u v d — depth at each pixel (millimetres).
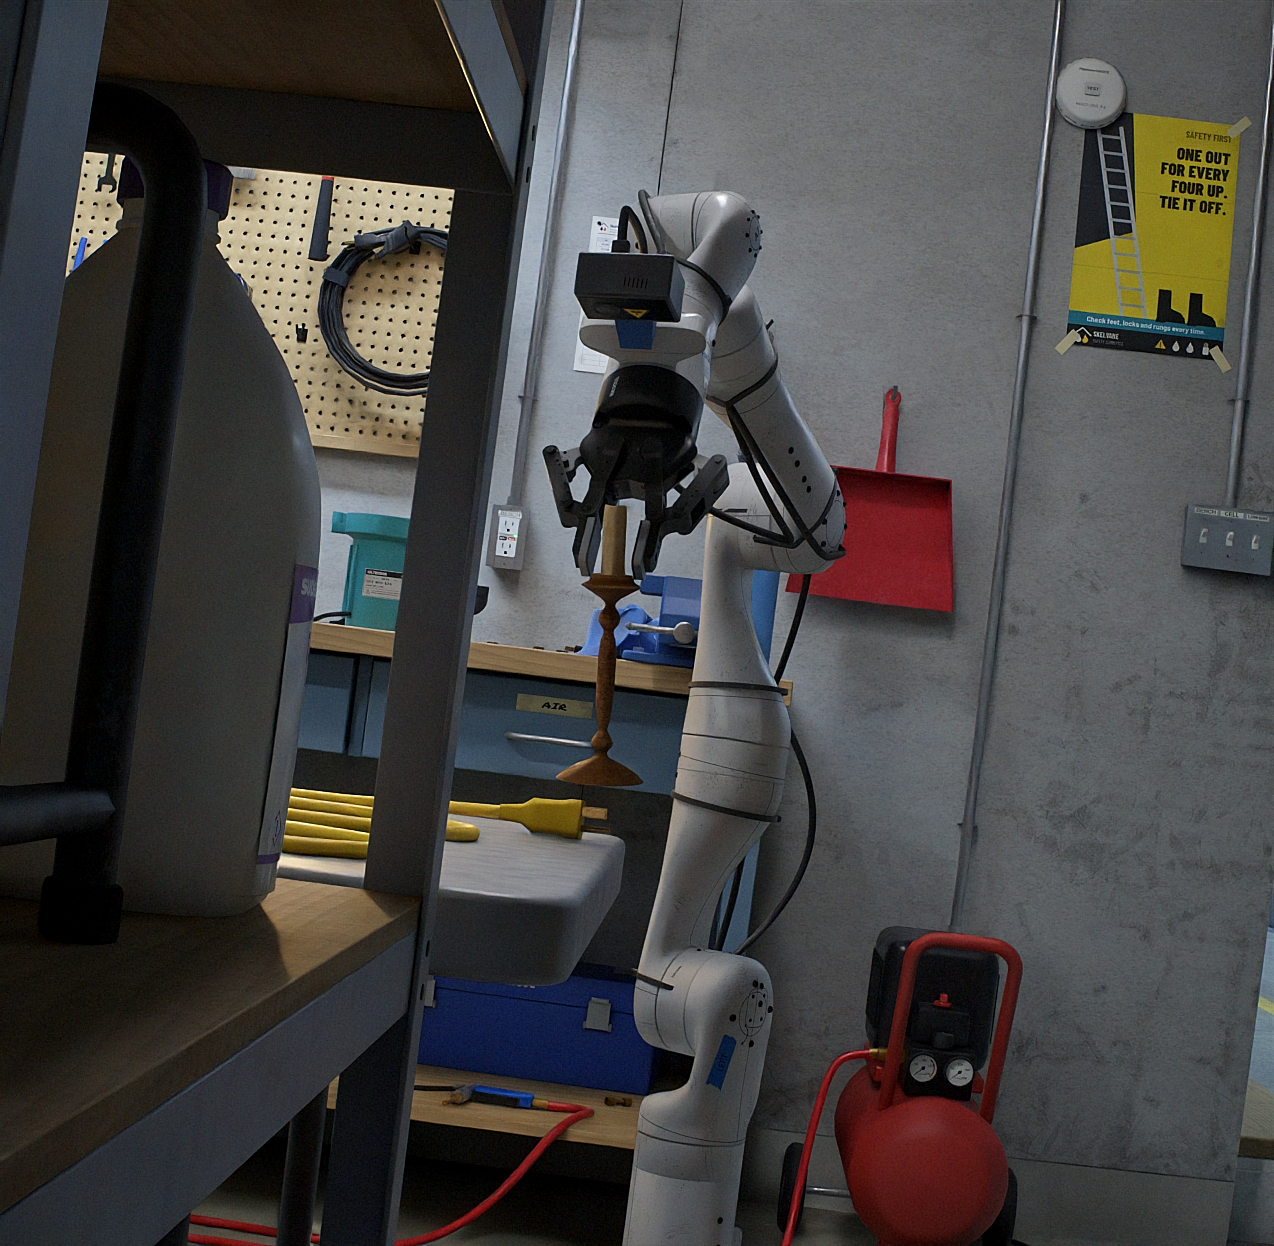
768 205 4084
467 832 1462
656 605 4059
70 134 385
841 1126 3641
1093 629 4032
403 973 1006
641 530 1585
